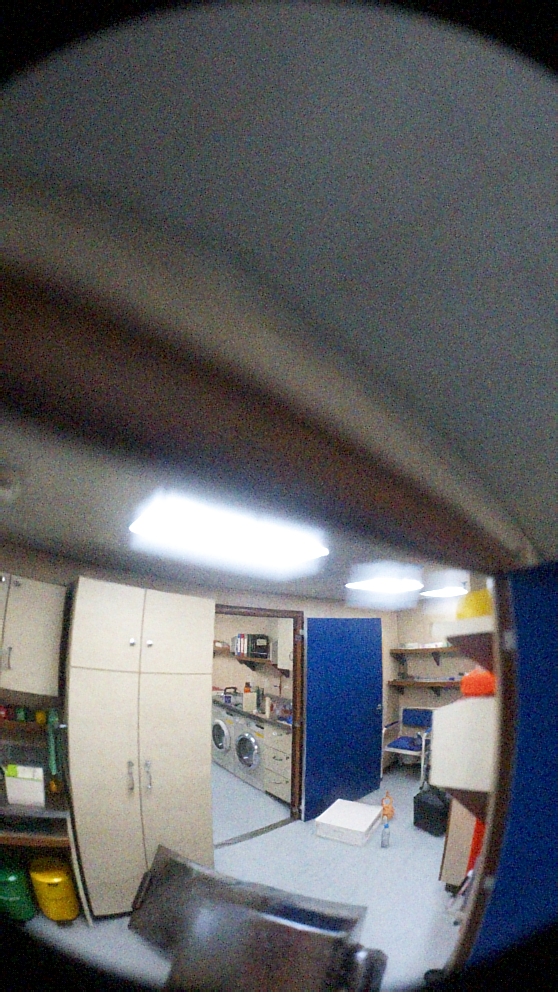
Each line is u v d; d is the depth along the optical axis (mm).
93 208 167
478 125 109
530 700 542
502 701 627
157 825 1033
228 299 254
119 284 179
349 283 279
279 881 1158
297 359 295
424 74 81
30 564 1507
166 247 211
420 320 312
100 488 747
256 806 2225
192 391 183
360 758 2505
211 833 1173
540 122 83
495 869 379
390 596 3097
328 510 317
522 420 458
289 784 2303
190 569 1747
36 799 734
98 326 147
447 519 408
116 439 200
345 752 2442
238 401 205
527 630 614
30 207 132
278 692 3579
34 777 791
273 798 2404
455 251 226
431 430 502
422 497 366
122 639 1338
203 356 195
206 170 170
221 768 3078
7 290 110
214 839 1616
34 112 78
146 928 518
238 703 3439
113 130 120
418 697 3248
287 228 226
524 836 369
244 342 250
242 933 386
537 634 590
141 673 1339
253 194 194
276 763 2508
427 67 75
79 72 62
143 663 1365
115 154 141
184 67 83
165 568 1764
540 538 1182
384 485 305
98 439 197
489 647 887
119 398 166
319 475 262
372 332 336
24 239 129
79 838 764
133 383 165
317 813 2037
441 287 268
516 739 525
